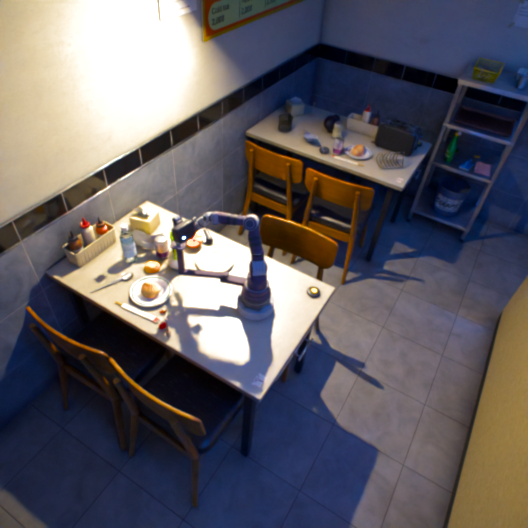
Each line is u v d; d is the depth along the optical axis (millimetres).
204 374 2013
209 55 2448
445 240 3556
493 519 1504
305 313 1953
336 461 2216
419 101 3483
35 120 1689
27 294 2002
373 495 2110
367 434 2329
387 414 2420
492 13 2911
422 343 2788
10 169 1682
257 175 3258
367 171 2854
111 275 2042
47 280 2074
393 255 3381
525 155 3309
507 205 3603
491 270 3330
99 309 2516
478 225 3731
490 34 2985
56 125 1779
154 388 1948
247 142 2916
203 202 3042
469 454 2136
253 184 3170
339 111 3895
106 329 2158
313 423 2354
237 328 1868
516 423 1711
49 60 1638
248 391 1658
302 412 2395
